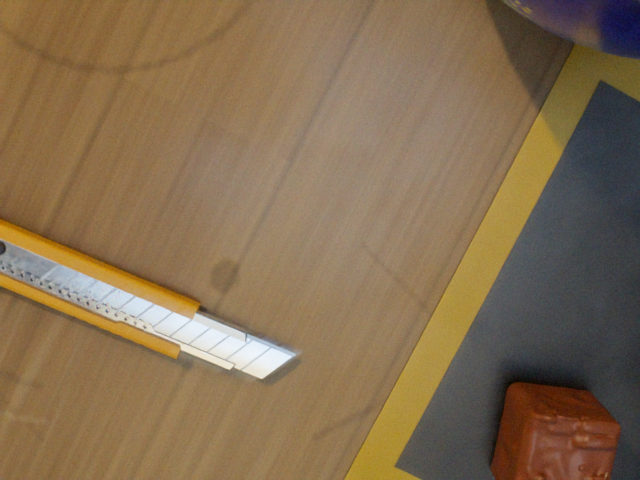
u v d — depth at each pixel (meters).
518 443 0.287
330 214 0.299
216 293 0.301
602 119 0.298
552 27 0.228
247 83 0.293
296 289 0.302
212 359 0.299
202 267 0.299
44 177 0.293
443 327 0.305
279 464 0.309
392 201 0.299
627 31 0.208
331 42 0.292
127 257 0.298
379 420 0.308
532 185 0.300
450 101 0.296
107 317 0.295
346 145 0.296
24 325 0.299
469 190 0.300
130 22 0.288
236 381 0.305
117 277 0.292
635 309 0.307
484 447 0.311
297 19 0.291
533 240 0.302
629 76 0.297
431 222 0.301
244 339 0.298
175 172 0.295
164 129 0.293
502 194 0.300
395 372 0.307
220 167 0.296
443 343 0.306
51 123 0.291
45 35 0.288
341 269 0.302
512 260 0.303
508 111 0.297
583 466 0.283
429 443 0.310
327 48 0.292
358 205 0.299
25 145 0.292
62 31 0.288
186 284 0.300
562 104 0.297
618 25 0.207
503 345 0.306
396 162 0.298
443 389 0.307
